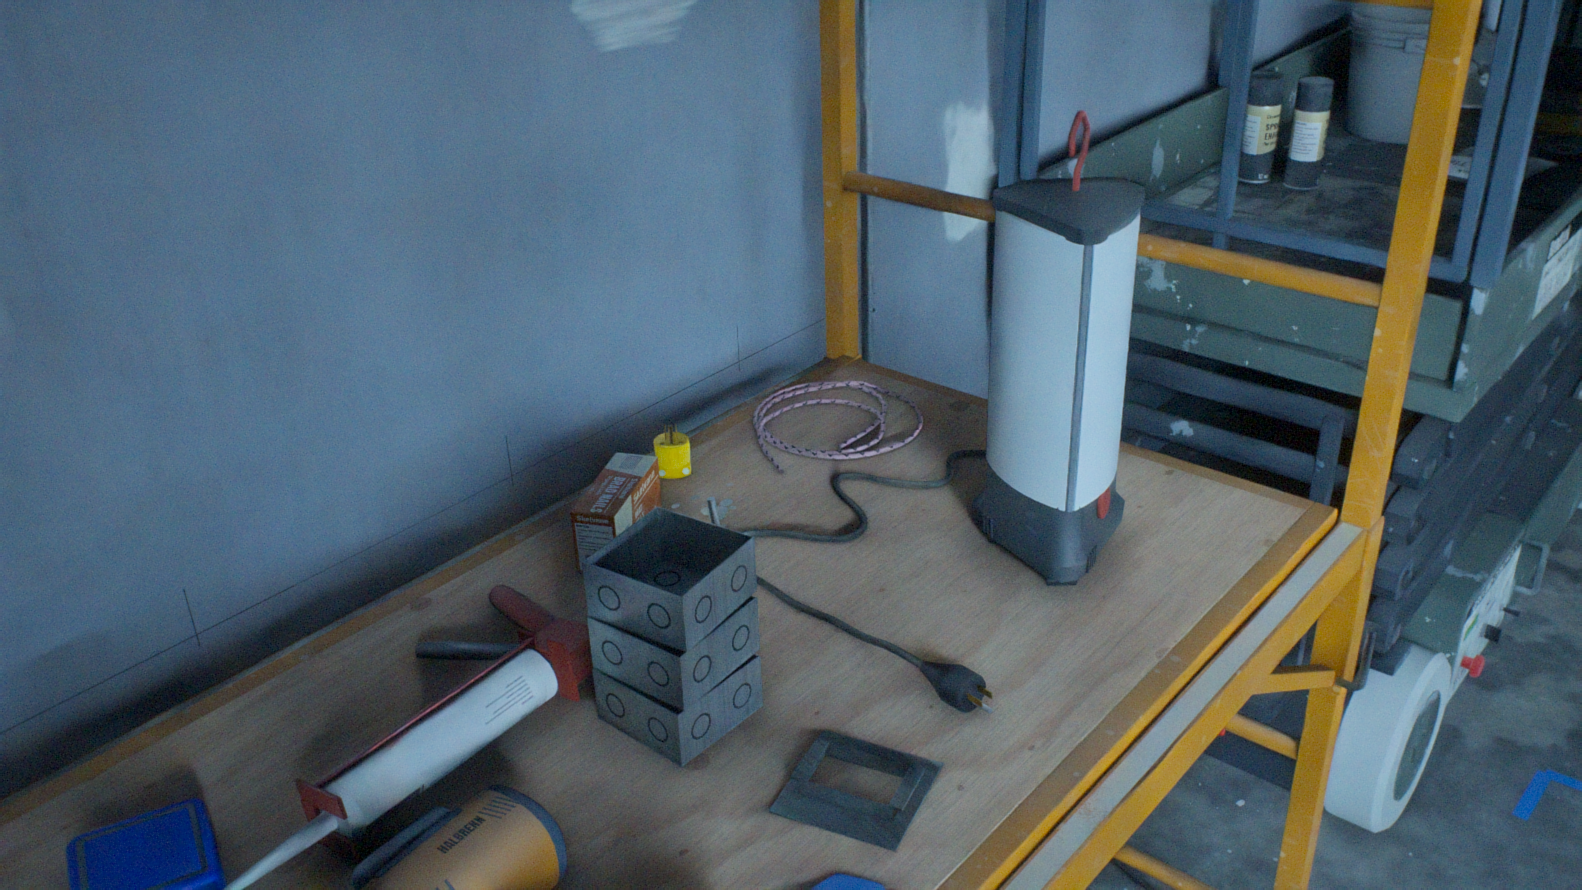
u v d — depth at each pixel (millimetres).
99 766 1176
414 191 1444
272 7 1270
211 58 1240
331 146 1356
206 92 1245
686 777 1139
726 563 1129
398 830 1095
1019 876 1053
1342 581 1448
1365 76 2788
